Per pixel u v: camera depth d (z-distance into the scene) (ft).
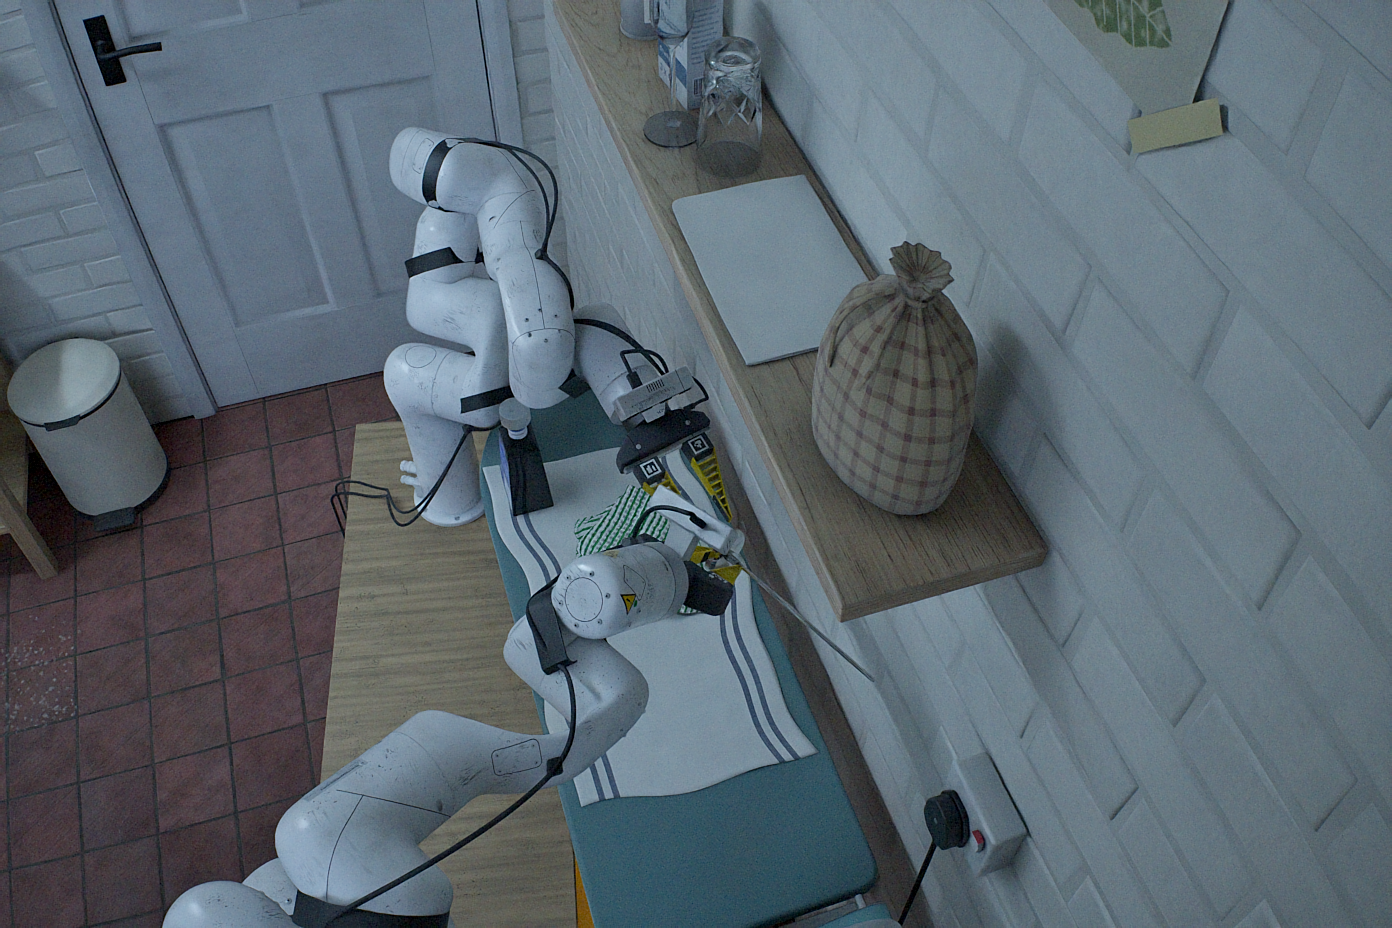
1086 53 2.296
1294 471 2.011
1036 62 2.494
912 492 2.824
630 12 4.281
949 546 2.914
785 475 3.056
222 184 8.321
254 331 9.342
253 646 8.402
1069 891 3.303
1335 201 1.764
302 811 2.926
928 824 3.725
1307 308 1.885
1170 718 2.577
